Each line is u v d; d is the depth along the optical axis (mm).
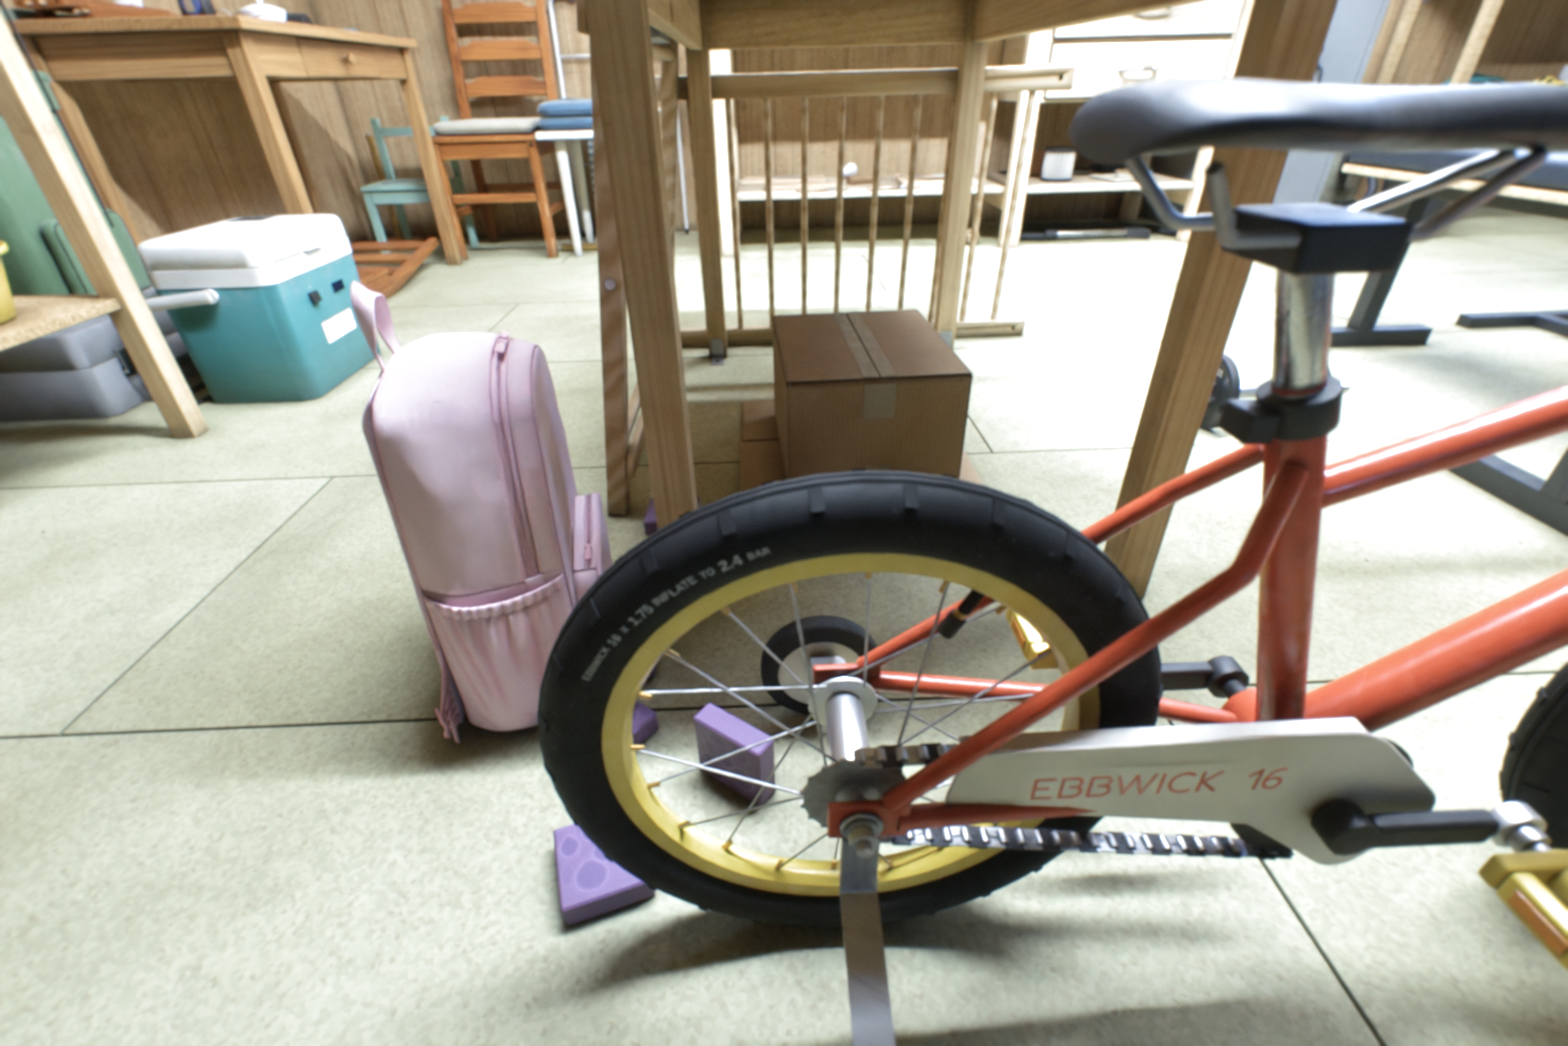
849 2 1398
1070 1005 518
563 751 435
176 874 622
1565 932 370
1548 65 3107
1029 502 378
